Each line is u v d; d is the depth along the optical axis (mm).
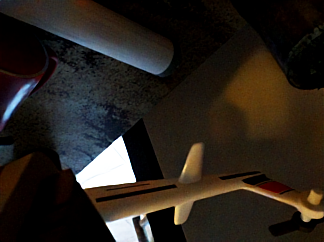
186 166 95
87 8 360
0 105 351
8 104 355
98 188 91
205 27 466
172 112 773
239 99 675
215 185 100
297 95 605
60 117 515
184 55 493
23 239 52
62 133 543
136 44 401
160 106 799
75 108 510
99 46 385
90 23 363
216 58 730
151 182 96
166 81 522
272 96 634
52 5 337
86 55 445
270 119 626
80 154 595
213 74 726
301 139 585
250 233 605
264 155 619
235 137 662
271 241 580
